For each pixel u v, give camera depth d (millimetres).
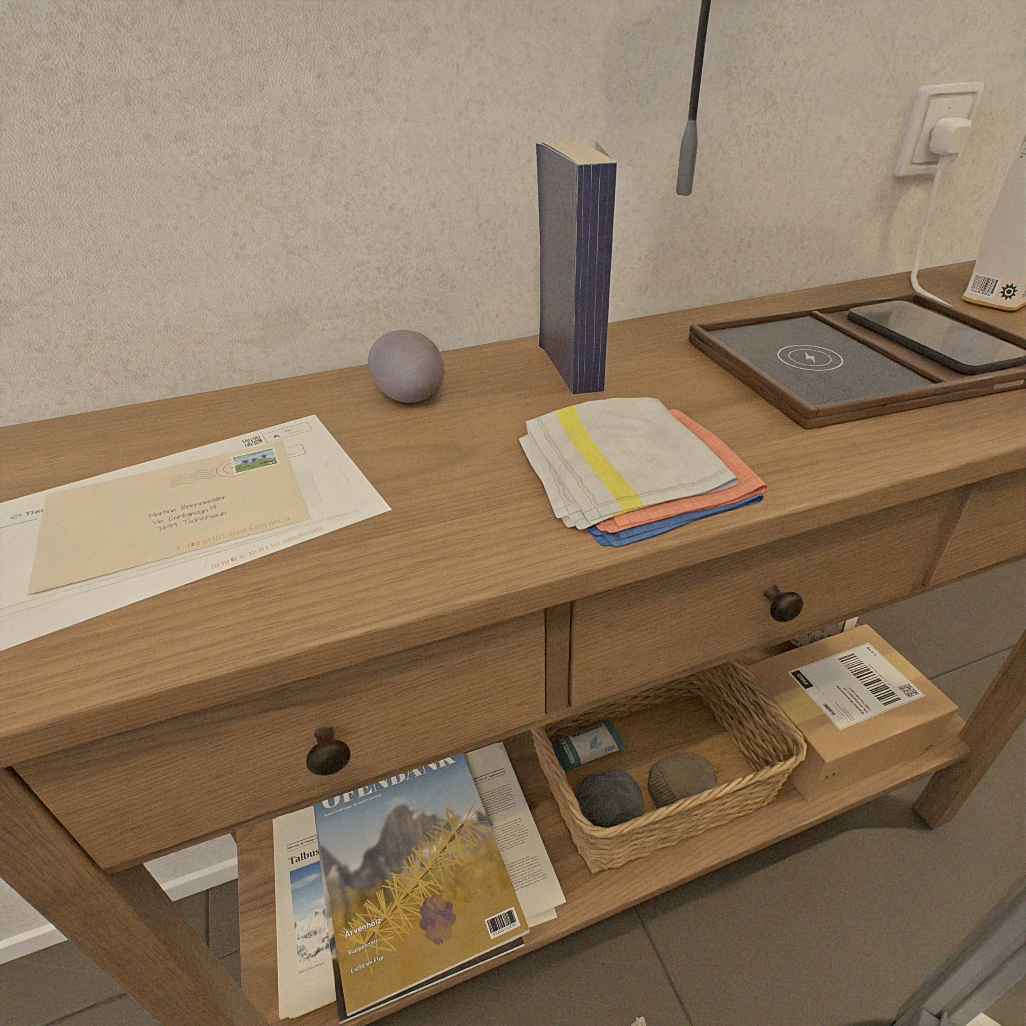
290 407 563
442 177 578
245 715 379
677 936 950
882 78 674
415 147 557
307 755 391
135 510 444
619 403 501
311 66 501
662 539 409
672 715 1002
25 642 353
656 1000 888
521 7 528
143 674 333
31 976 929
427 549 407
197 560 403
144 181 504
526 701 470
